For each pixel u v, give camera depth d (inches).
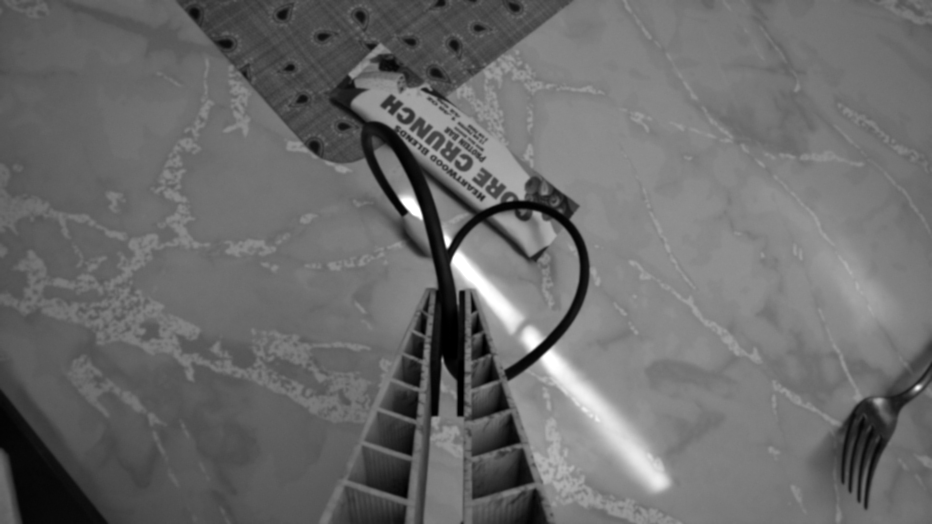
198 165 11.39
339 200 11.66
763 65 14.09
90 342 10.34
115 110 11.40
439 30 12.88
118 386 10.24
